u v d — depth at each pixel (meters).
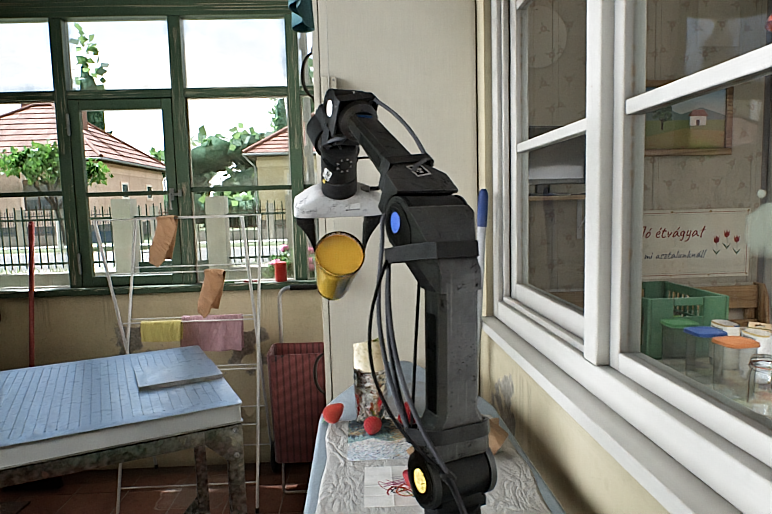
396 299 1.613
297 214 0.916
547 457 1.070
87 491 2.634
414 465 0.618
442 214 0.601
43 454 1.315
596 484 0.846
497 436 0.931
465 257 0.589
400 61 1.543
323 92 1.508
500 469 0.918
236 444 1.530
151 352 2.091
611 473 0.793
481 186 1.557
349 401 1.260
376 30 1.531
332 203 0.904
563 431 0.980
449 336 0.581
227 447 1.519
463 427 0.597
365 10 1.524
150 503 2.514
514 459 0.952
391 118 1.558
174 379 1.708
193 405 1.516
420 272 0.590
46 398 1.598
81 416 1.450
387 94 1.551
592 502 0.863
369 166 1.569
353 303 1.607
